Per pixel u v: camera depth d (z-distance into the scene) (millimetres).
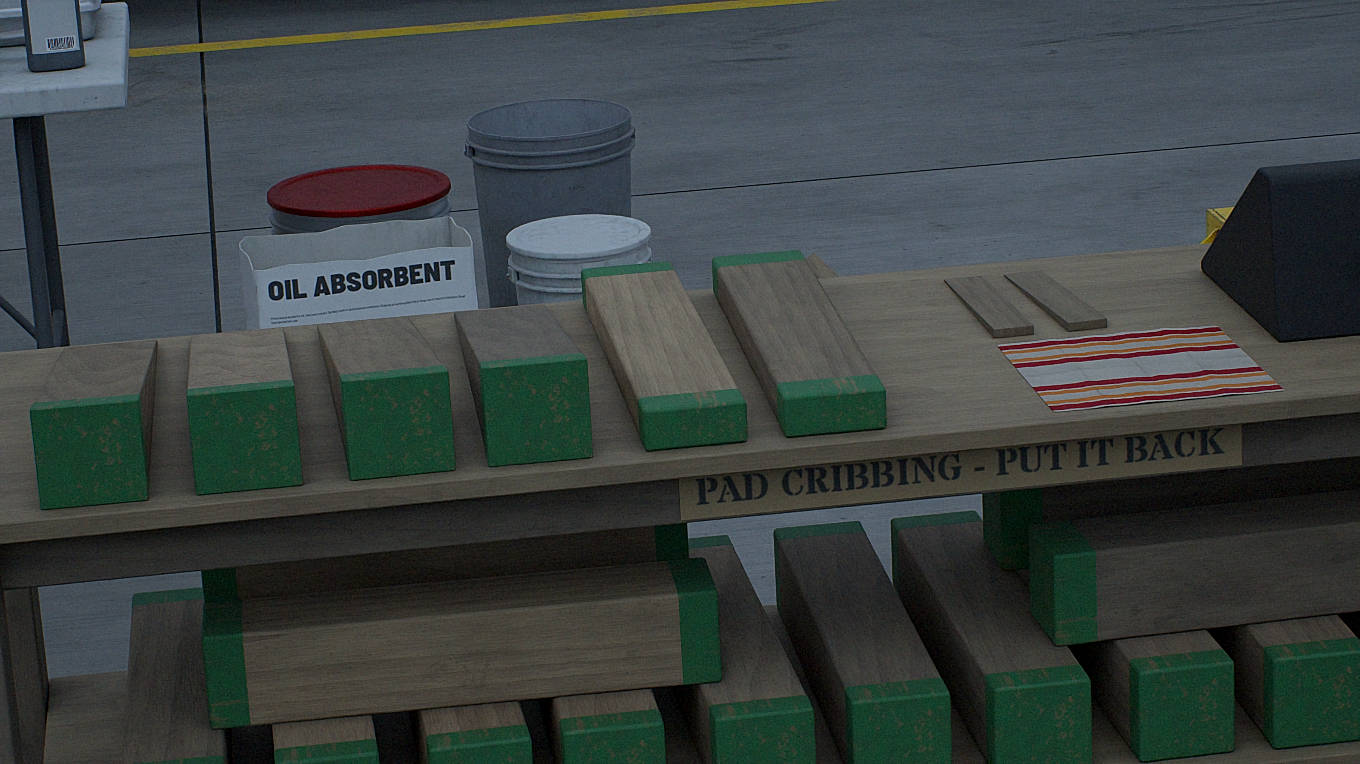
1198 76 7934
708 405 2939
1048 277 3374
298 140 7787
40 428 2859
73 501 2881
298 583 3220
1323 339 3148
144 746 3030
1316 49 8136
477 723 3041
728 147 7519
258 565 3209
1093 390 3036
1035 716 3068
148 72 8557
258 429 2886
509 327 3187
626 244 5859
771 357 3055
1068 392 3037
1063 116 7633
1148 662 3094
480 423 3009
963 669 3182
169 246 6970
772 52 8409
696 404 2940
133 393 2909
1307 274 3140
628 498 2973
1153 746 3098
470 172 7425
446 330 3318
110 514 2867
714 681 3099
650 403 2947
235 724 3056
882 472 3000
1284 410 2994
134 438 2872
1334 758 3100
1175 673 3080
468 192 7262
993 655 3129
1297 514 3181
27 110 5021
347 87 8280
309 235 5430
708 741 3079
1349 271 3145
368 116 7978
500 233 6251
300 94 8234
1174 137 7401
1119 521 3187
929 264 6562
